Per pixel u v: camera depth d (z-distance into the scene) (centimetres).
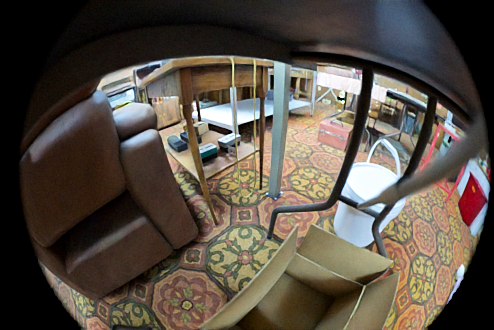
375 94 88.9
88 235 23.0
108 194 24.4
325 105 359.3
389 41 6.9
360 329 10.8
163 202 40.3
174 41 9.9
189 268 50.5
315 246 32.1
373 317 11.1
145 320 23.5
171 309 32.6
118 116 26.0
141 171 31.8
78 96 10.5
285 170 110.4
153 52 9.0
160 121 188.8
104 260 22.6
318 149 138.9
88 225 26.0
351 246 25.5
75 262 12.3
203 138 92.8
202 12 7.8
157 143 33.4
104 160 21.0
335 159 123.4
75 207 15.4
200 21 9.9
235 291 43.9
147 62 9.2
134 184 31.1
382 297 14.2
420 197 71.4
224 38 13.7
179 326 26.9
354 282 26.2
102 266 21.6
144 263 36.5
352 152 25.3
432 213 53.6
